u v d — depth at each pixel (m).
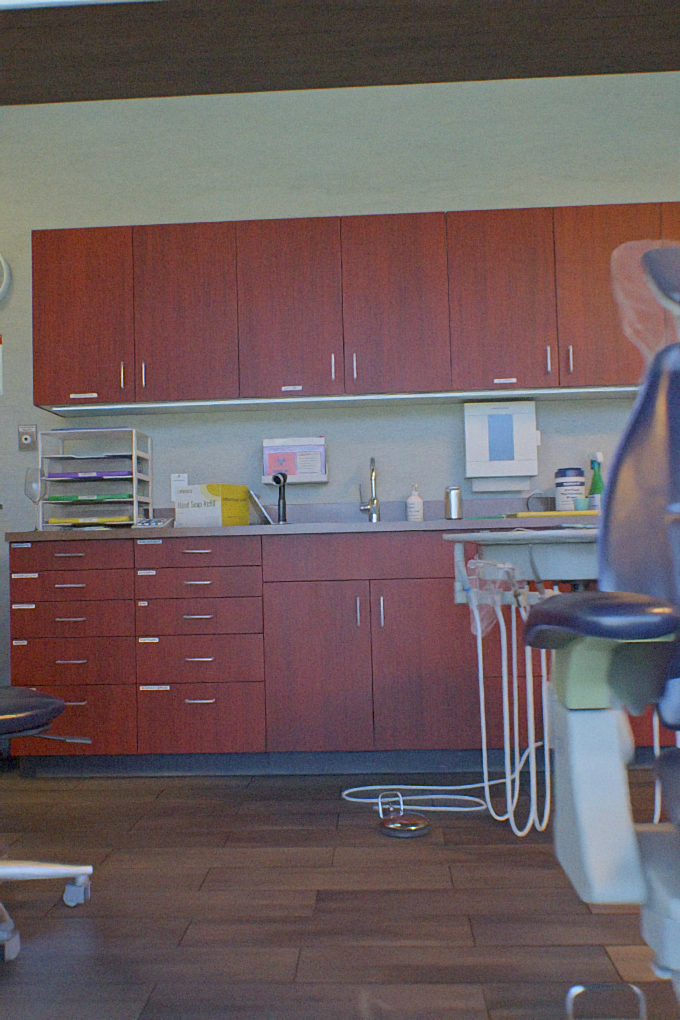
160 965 1.755
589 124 3.750
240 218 3.808
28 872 2.000
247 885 2.163
